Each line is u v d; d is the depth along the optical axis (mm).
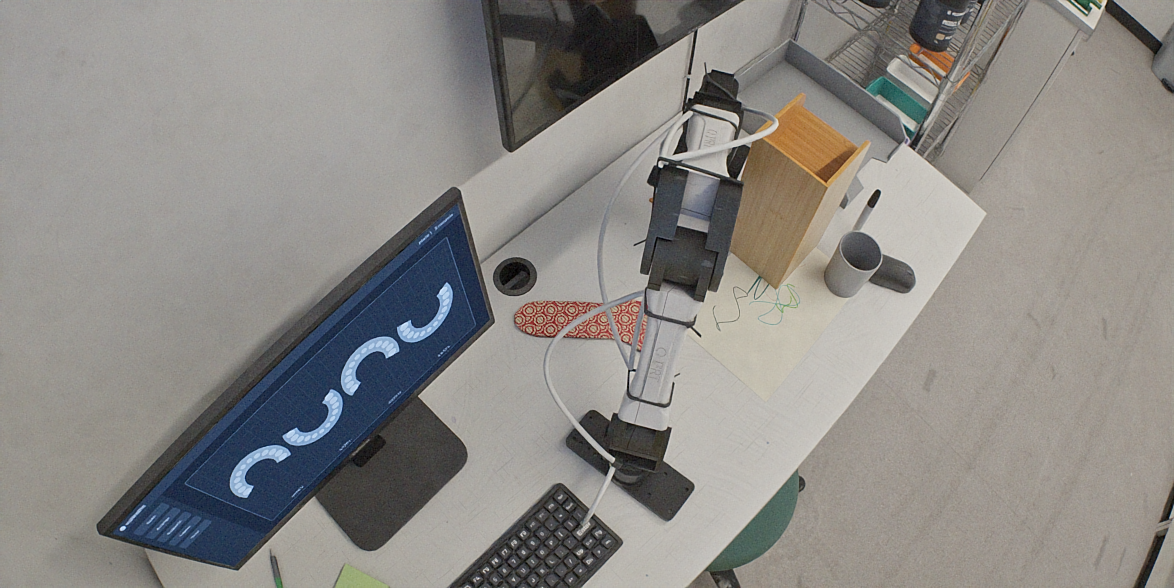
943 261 1105
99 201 504
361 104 692
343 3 576
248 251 710
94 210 505
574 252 1126
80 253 519
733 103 834
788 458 954
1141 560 1430
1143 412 1662
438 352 862
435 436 970
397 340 758
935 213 1154
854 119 1258
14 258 454
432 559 899
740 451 963
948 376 1771
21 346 512
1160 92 2447
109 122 463
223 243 671
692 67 1196
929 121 1191
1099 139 2240
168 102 501
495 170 979
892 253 1114
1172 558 1251
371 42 639
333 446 791
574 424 868
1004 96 1706
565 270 1110
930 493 1615
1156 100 2410
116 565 813
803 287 1085
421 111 773
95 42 402
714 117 794
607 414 996
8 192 412
